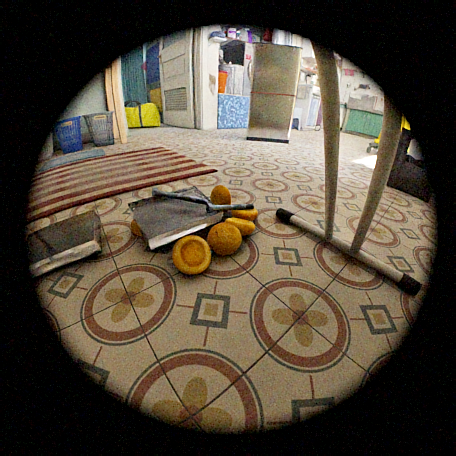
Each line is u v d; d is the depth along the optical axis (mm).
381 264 340
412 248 423
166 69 2259
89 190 621
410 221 546
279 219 511
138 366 204
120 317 256
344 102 3824
